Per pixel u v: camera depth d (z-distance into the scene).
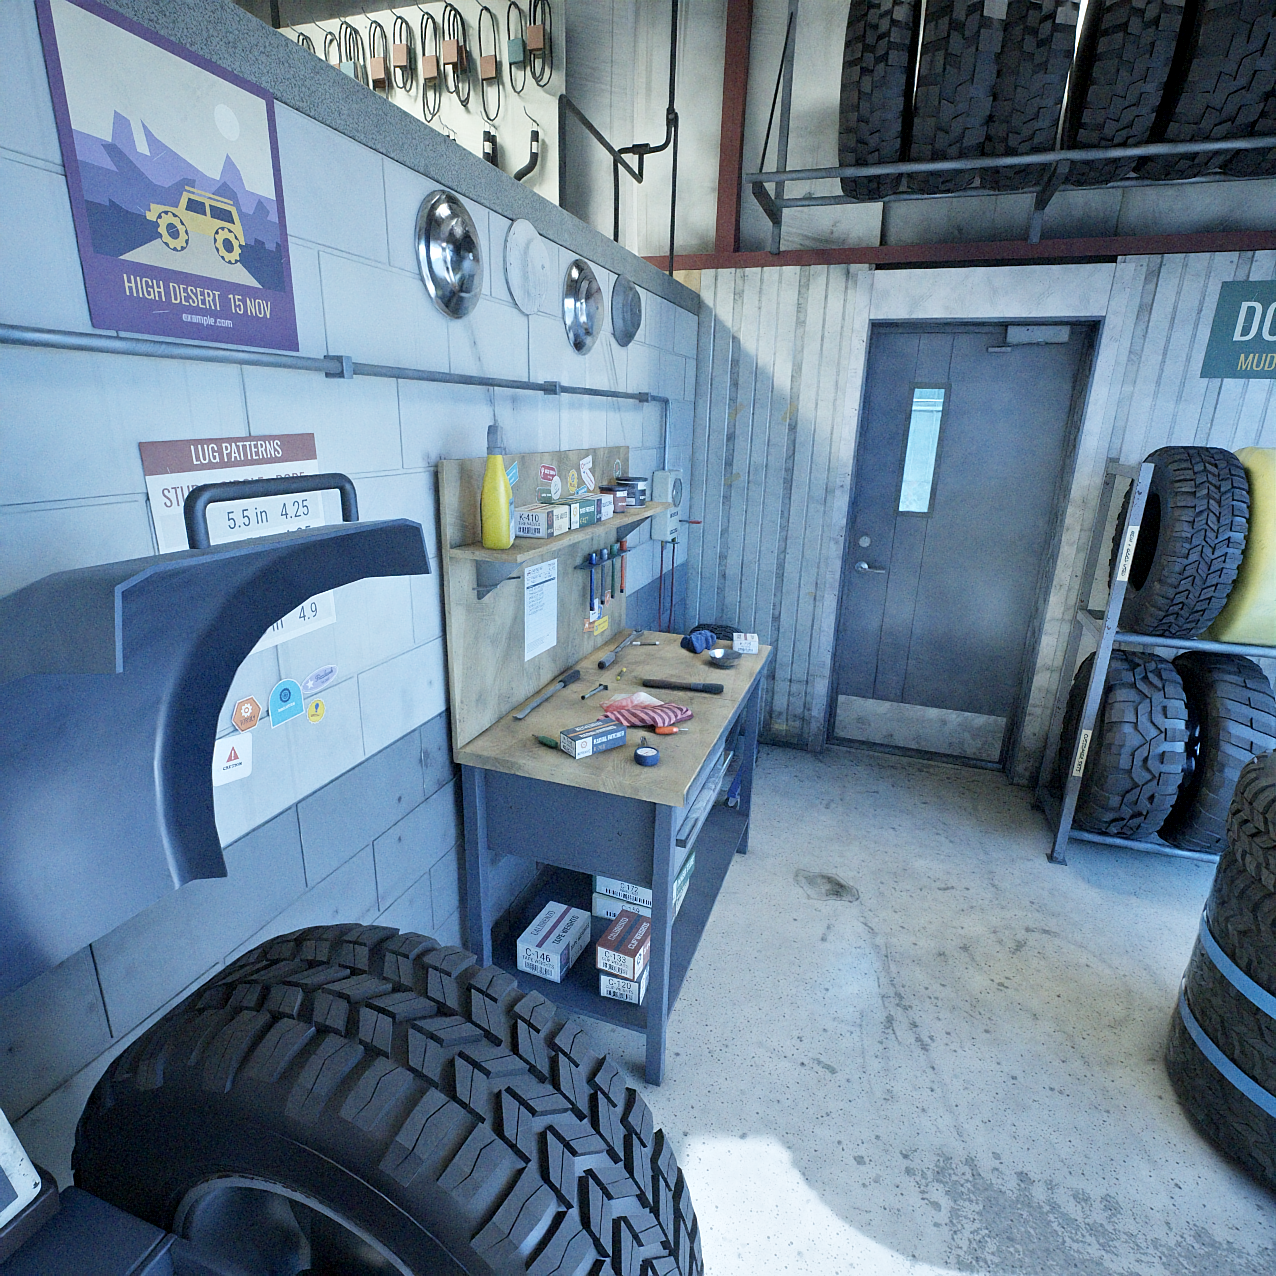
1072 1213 1.694
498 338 1.892
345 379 1.399
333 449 1.392
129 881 1.064
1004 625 3.701
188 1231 0.819
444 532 1.718
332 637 1.451
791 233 3.473
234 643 0.992
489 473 1.695
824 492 3.619
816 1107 1.937
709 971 2.401
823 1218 1.668
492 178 1.772
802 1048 2.117
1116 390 3.112
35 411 0.908
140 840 1.078
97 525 0.997
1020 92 2.454
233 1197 0.867
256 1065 0.672
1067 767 3.295
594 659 2.603
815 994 2.318
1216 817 2.697
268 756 1.333
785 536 3.744
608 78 3.555
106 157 0.947
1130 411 3.115
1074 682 3.338
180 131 1.035
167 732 1.060
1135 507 2.626
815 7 3.174
